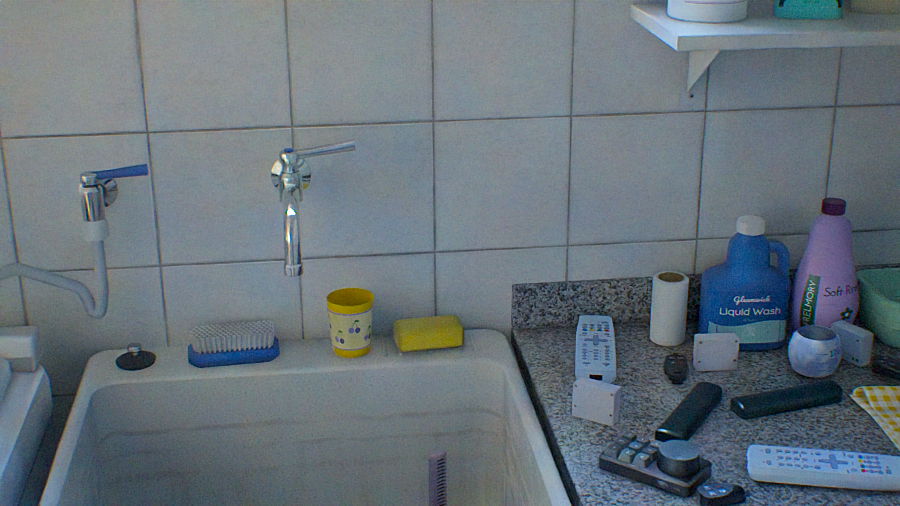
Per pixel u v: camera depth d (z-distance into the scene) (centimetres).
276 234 179.6
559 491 145.5
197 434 177.9
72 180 173.1
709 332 180.1
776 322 178.9
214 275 180.7
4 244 175.2
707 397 163.3
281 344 183.4
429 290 185.7
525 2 171.9
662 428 155.6
